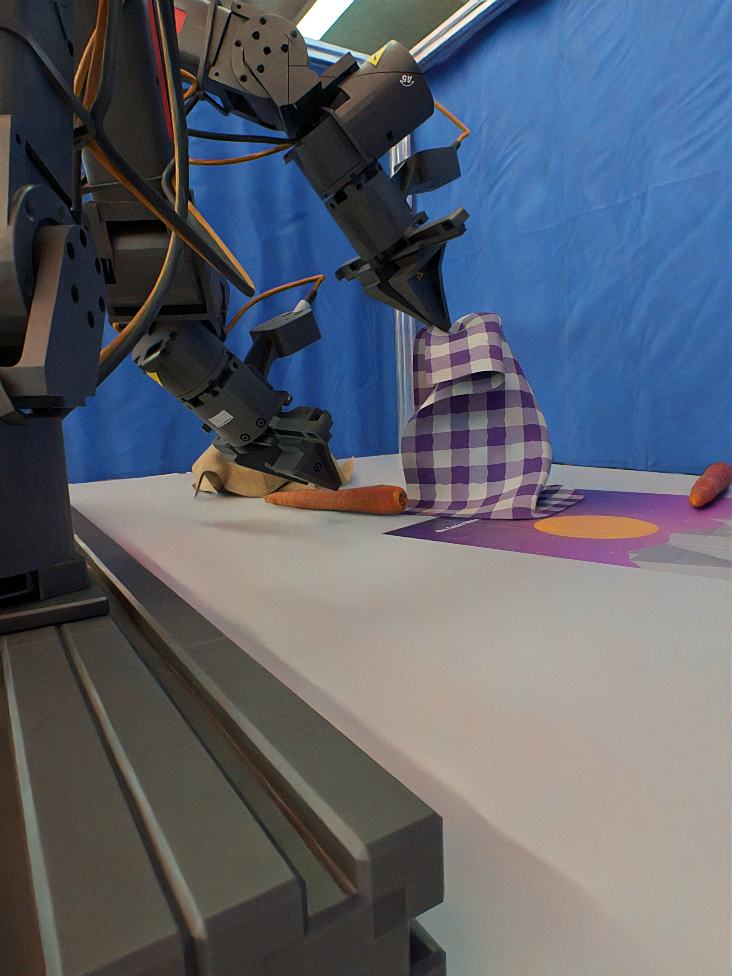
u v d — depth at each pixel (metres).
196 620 0.194
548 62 0.924
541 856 0.146
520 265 0.998
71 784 0.111
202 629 0.186
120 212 0.392
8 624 0.188
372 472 0.955
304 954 0.087
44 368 0.186
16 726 0.134
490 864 0.144
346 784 0.108
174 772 0.113
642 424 0.840
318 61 1.076
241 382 0.498
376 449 1.253
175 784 0.110
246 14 0.487
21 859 0.103
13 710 0.141
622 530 0.484
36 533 0.198
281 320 0.543
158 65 0.376
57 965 0.075
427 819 0.098
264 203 1.087
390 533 0.507
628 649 0.261
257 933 0.083
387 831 0.096
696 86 0.744
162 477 1.003
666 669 0.241
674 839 0.149
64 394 0.198
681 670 0.239
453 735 0.199
